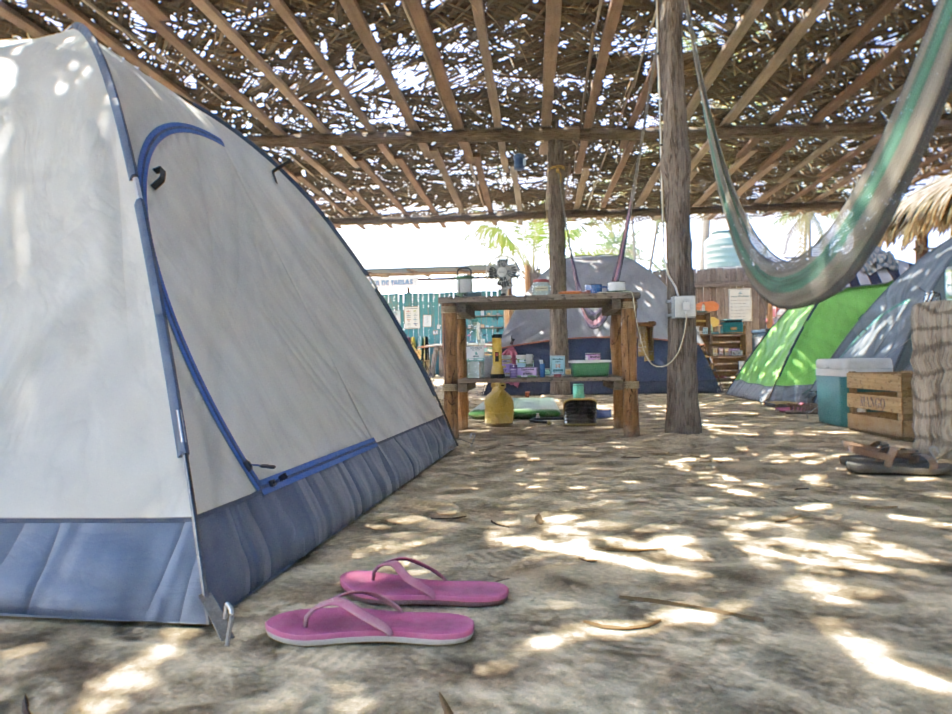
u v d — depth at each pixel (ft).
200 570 3.139
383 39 16.200
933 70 3.362
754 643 2.820
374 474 5.883
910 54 17.432
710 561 4.006
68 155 4.392
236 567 3.415
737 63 17.844
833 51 17.076
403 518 5.186
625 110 20.969
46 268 4.001
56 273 3.969
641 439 9.899
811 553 4.111
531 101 20.158
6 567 3.322
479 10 14.606
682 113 10.187
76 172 4.305
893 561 3.910
